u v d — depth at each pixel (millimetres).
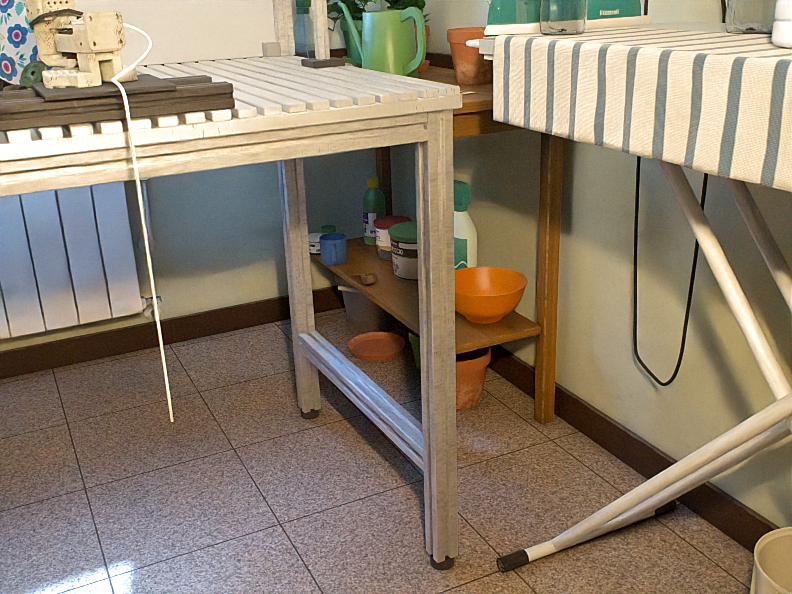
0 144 952
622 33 1173
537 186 1887
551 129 1103
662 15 1463
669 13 1448
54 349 2290
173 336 2427
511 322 1876
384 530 1587
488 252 2130
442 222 1271
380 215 2413
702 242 1087
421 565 1491
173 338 2429
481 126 1631
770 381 1030
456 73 1819
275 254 2504
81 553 1557
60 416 2050
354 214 2579
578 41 1076
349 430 1937
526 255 1978
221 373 2240
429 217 1250
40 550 1570
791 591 1262
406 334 2437
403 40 1785
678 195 1109
